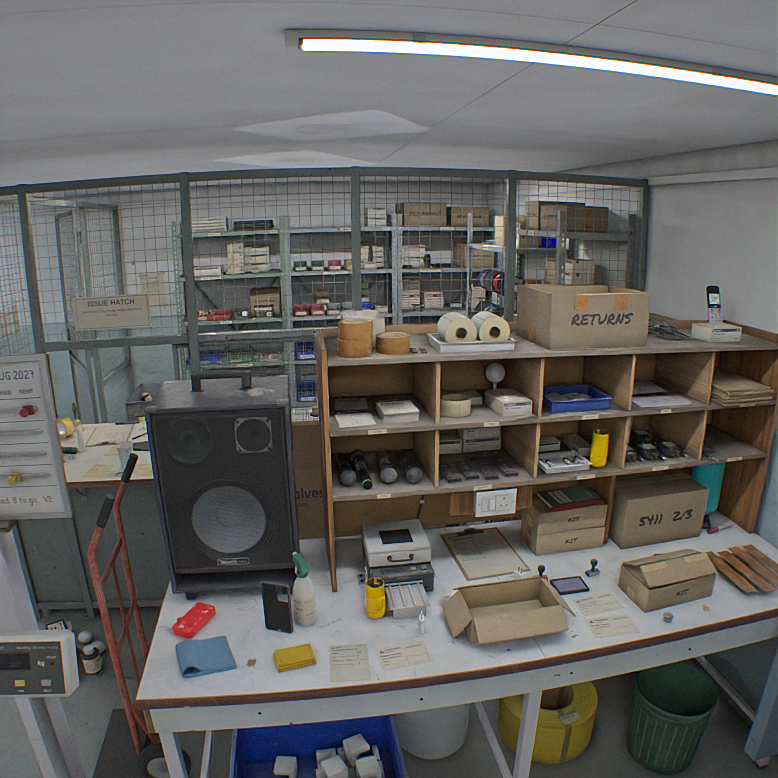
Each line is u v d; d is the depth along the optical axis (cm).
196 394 173.0
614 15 87.2
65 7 77.9
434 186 512.9
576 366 216.8
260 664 152.3
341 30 98.5
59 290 482.9
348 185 501.1
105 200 470.0
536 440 184.2
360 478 185.4
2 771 194.5
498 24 95.2
